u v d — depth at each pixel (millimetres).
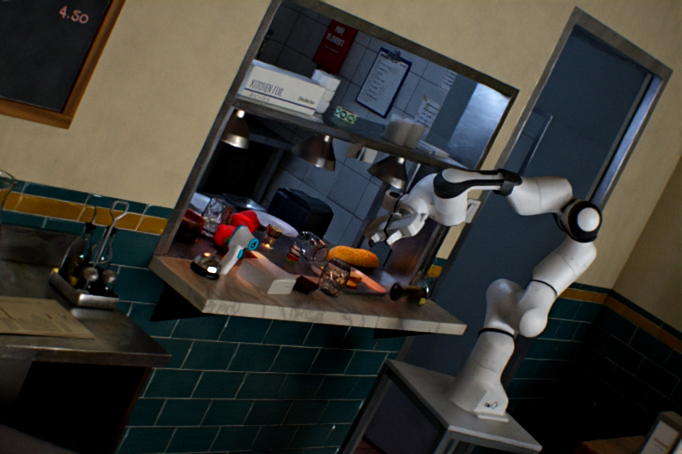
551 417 5480
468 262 5167
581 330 5365
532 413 5423
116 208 2960
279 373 3816
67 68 2630
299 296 3408
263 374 3752
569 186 3465
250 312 3143
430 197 3463
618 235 5160
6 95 2543
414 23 3447
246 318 3553
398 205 3448
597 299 5326
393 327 3691
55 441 2812
